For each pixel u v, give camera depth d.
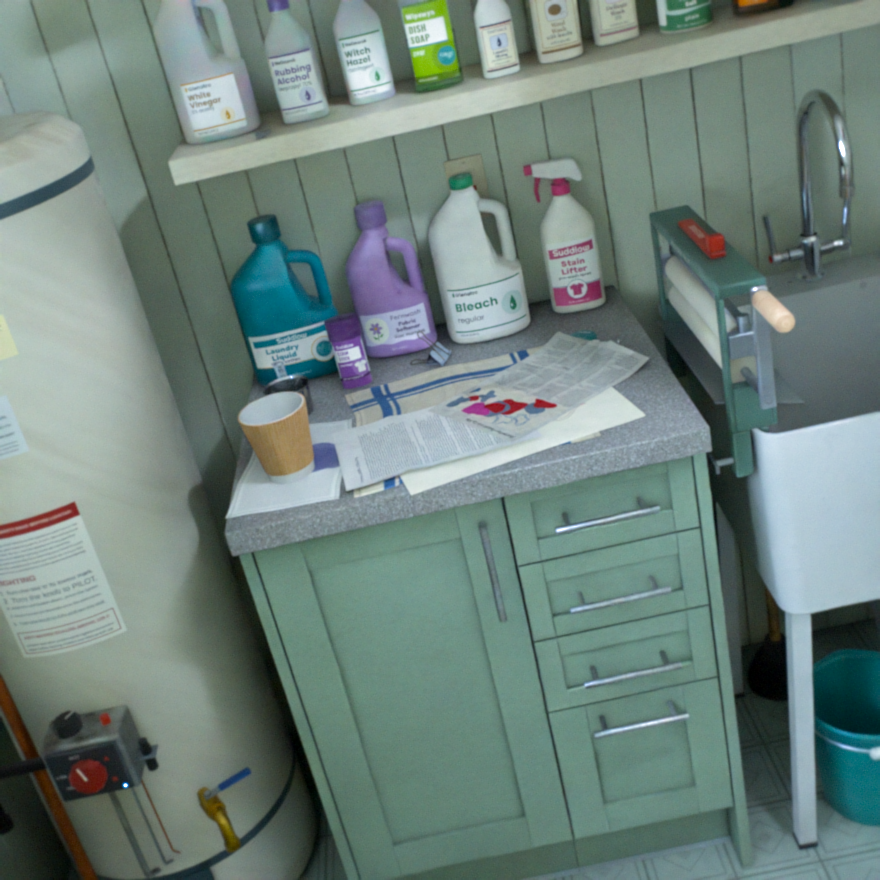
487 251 1.943
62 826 1.885
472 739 1.851
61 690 1.798
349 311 2.125
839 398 2.123
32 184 1.544
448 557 1.697
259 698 2.044
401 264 2.092
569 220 1.976
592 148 2.023
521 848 1.952
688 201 2.076
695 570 1.727
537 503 1.666
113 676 1.800
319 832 2.299
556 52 1.786
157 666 1.831
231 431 2.216
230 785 1.912
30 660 1.776
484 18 1.742
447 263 1.955
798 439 1.618
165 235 2.039
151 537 1.777
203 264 2.067
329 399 1.937
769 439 1.622
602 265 2.119
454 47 1.767
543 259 2.106
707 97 1.997
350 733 1.819
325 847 2.260
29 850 2.190
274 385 1.926
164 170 1.989
